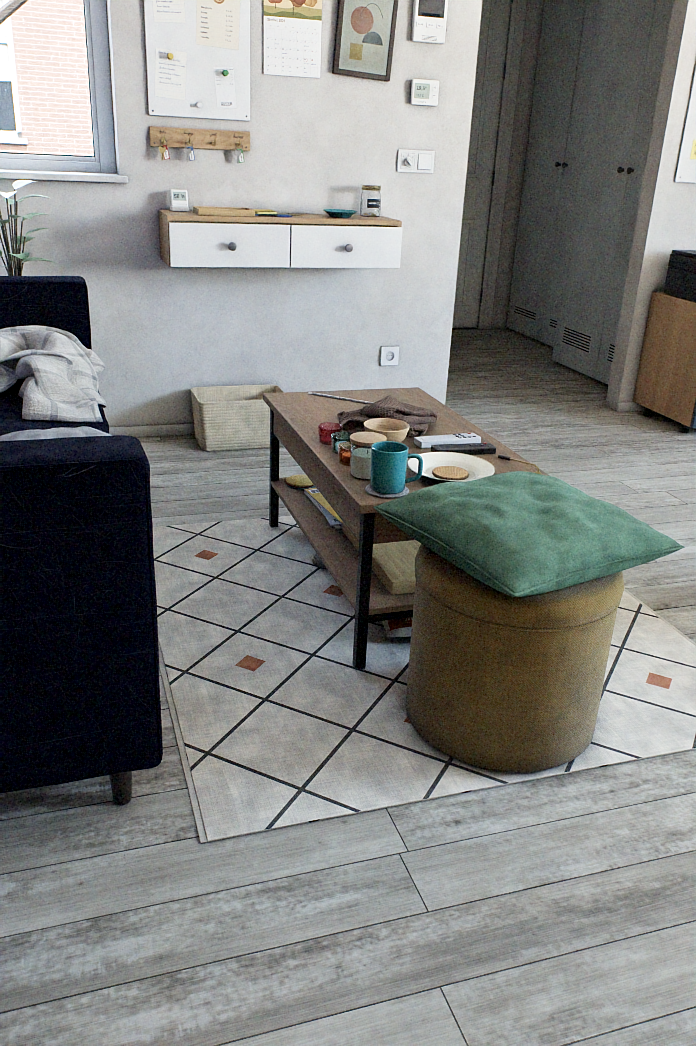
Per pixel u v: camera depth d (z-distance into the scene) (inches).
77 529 51.38
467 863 59.46
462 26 130.73
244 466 129.31
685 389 151.81
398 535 76.12
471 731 66.96
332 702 75.44
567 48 201.01
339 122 130.64
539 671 63.93
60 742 56.57
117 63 118.96
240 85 124.18
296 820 62.17
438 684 67.68
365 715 73.94
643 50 164.53
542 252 218.07
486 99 213.39
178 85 121.78
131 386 136.40
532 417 160.14
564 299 196.31
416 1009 49.30
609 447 145.71
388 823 62.60
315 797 64.43
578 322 191.87
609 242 179.05
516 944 53.62
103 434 75.02
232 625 86.59
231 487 121.30
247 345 139.49
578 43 196.88
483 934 54.18
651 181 151.56
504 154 219.43
